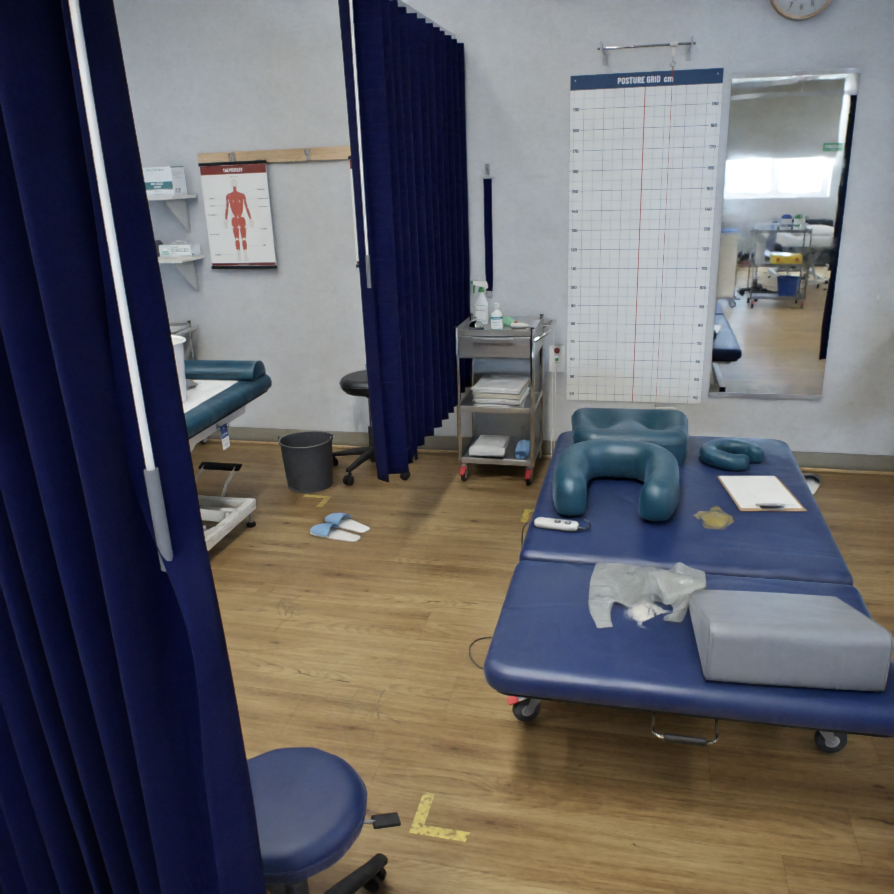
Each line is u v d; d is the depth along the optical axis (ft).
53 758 3.094
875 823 6.613
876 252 12.758
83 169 2.495
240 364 12.270
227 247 15.234
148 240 2.675
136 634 2.884
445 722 8.085
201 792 3.282
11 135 2.227
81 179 2.489
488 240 14.133
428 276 11.486
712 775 7.234
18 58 2.208
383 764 7.537
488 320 14.164
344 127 14.082
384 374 10.325
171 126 14.821
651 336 14.050
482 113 13.461
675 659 6.341
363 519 12.877
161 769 3.077
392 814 5.456
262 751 7.761
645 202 13.317
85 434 2.581
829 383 13.624
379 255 9.820
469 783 7.263
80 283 2.511
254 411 16.490
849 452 13.938
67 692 2.976
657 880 6.185
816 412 13.841
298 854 4.679
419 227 11.202
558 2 12.612
